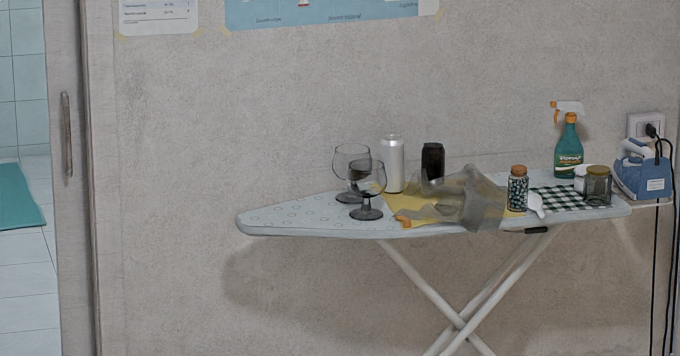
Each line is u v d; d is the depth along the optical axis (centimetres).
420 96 522.3
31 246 707.6
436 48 518.6
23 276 680.6
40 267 688.5
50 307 654.7
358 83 516.3
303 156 519.6
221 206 518.6
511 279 518.8
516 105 530.6
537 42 525.6
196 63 502.7
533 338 558.2
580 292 556.9
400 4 511.3
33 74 792.4
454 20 517.1
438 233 492.6
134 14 493.6
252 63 506.6
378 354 546.9
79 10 498.0
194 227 518.7
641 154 513.1
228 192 517.7
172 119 506.4
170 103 504.7
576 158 524.2
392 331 545.5
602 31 529.5
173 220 516.5
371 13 510.1
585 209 503.9
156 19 495.5
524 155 536.7
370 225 493.2
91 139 502.1
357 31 511.0
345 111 518.2
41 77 793.8
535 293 553.1
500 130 532.1
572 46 528.7
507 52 524.3
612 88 536.4
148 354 528.4
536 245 518.2
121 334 523.0
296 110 514.5
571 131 522.5
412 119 524.1
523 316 554.8
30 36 786.5
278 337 536.9
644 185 508.6
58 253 520.0
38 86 794.8
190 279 523.8
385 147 510.0
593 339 563.6
